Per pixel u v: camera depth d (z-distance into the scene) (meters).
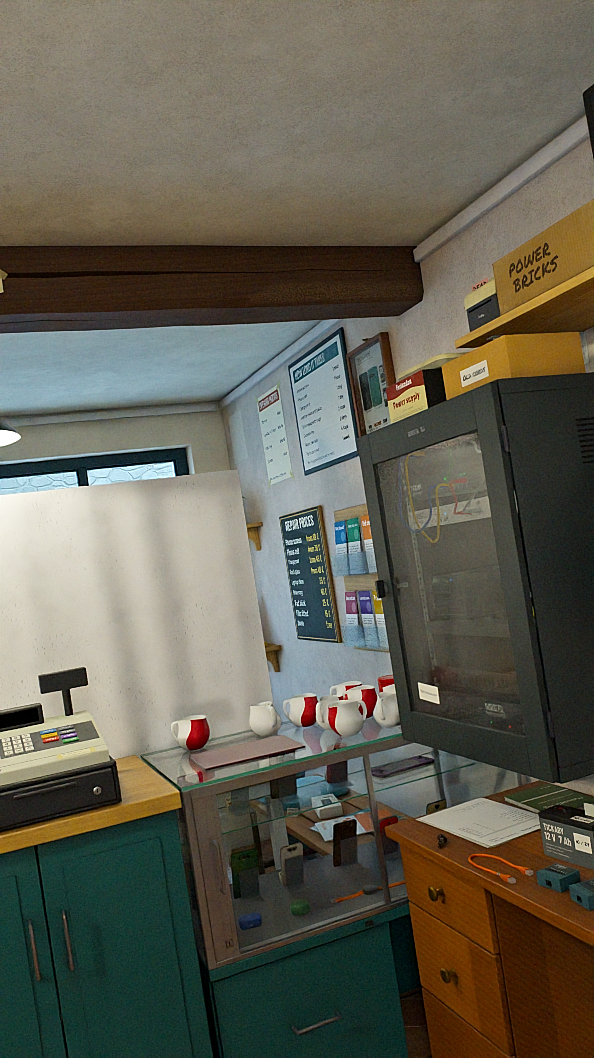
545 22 1.521
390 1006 2.216
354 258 2.520
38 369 3.366
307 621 3.780
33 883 1.899
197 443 4.497
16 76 1.446
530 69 1.675
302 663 3.952
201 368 3.770
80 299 2.197
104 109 1.590
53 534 2.513
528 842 1.912
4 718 2.143
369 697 2.514
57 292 2.176
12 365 3.250
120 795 1.988
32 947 1.856
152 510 2.619
